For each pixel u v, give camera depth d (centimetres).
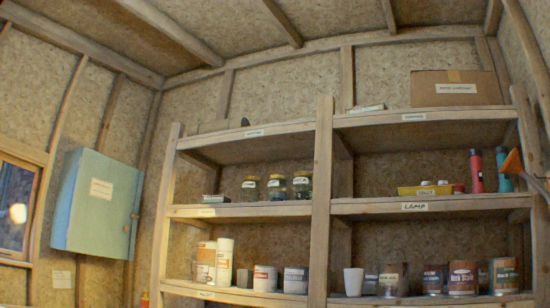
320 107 119.9
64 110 132.5
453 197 96.7
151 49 172.2
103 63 156.3
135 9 118.8
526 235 113.8
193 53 185.4
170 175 137.5
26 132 113.9
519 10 91.0
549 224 83.3
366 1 139.9
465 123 111.4
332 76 166.6
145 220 187.2
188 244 171.1
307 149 147.6
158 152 197.3
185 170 184.5
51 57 122.2
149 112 206.6
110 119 166.2
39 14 103.6
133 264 182.3
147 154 198.8
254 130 127.7
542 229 83.9
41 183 120.6
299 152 151.6
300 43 174.5
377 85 156.7
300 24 162.2
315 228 109.2
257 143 142.5
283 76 177.4
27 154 111.4
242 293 112.3
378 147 141.1
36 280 112.7
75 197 123.5
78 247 123.4
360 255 139.7
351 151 145.4
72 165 128.9
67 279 137.3
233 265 158.7
